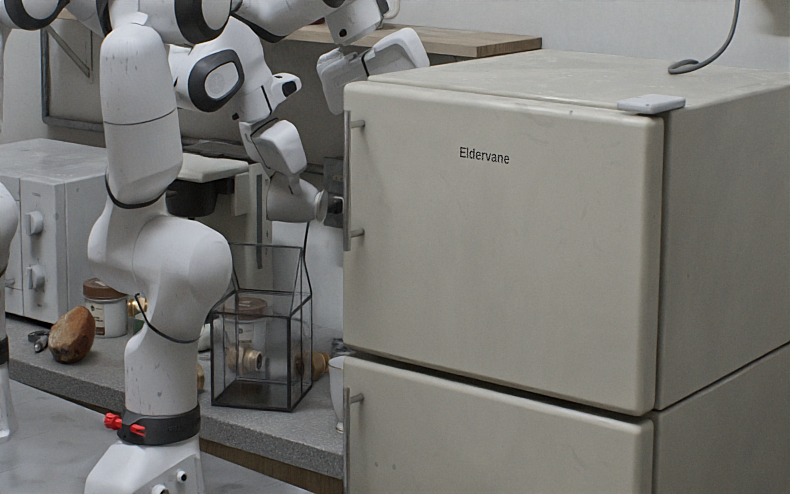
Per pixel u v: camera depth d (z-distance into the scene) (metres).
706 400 2.526
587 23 3.106
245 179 3.403
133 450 2.492
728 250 2.532
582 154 2.360
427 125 2.520
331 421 2.961
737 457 2.641
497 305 2.483
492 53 3.041
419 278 2.566
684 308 2.433
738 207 2.545
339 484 2.866
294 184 3.167
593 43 3.104
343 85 2.923
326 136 3.527
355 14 2.849
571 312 2.405
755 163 2.579
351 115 2.607
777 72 2.790
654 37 3.024
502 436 2.508
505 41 3.076
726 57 2.942
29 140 3.931
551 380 2.441
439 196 2.523
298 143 3.108
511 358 2.480
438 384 2.571
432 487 2.603
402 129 2.549
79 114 3.989
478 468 2.543
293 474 2.929
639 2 3.034
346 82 2.921
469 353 2.526
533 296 2.442
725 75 2.735
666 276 2.379
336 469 2.812
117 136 2.411
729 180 2.510
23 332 3.483
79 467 2.742
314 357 3.174
